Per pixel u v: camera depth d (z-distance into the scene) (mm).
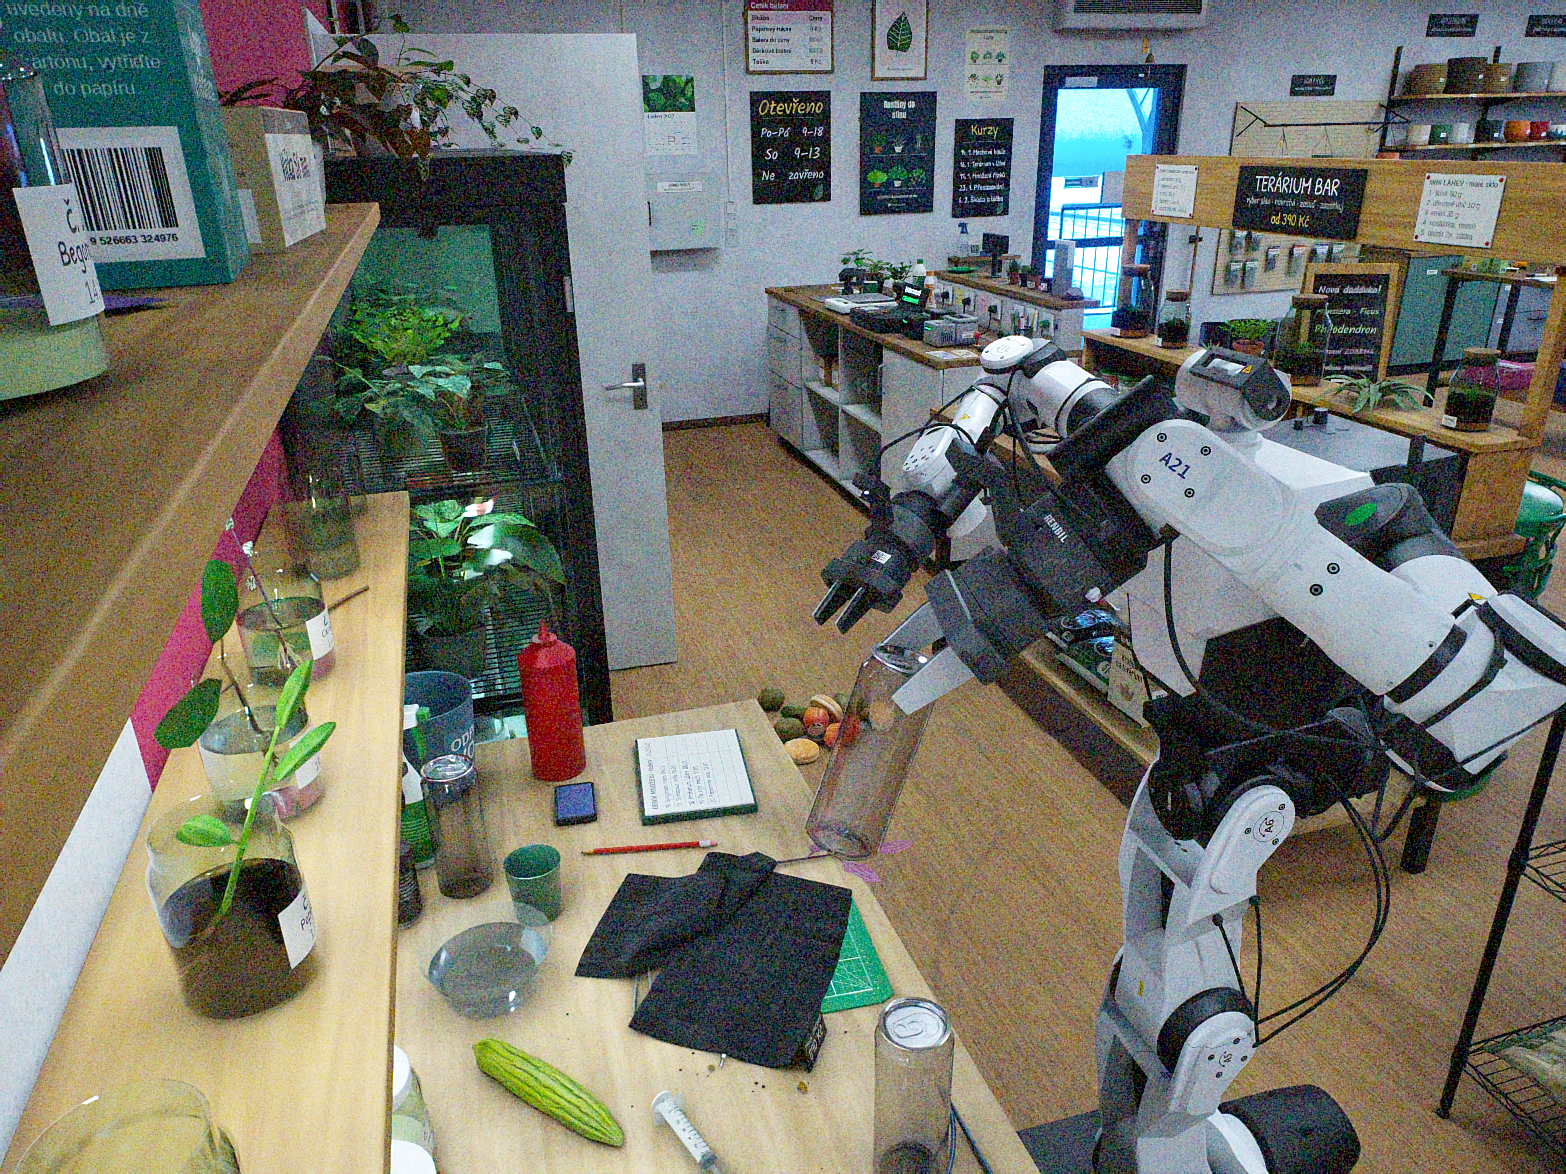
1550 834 2875
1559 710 732
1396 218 2518
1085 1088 2148
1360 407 2551
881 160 6721
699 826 1449
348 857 707
